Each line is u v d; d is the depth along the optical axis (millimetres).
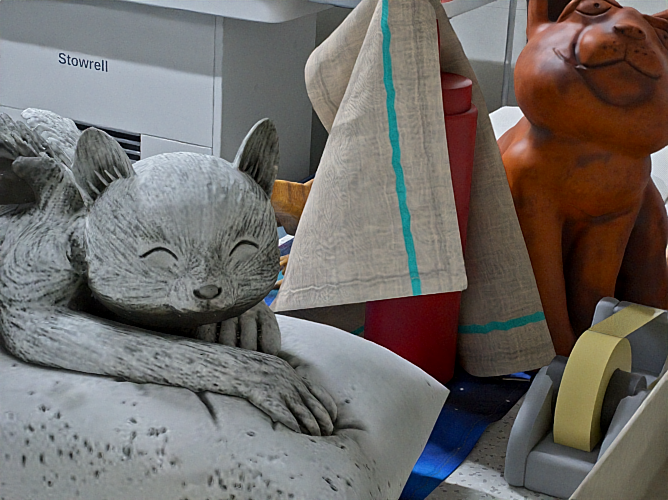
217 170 650
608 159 840
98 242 641
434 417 720
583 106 816
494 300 834
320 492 594
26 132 681
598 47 812
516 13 2418
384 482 644
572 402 725
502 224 830
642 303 897
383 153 771
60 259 653
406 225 772
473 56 2476
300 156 2504
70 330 642
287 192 897
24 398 628
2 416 625
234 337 662
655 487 738
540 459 727
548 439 743
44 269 651
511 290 831
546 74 820
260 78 2325
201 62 2228
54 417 621
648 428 712
